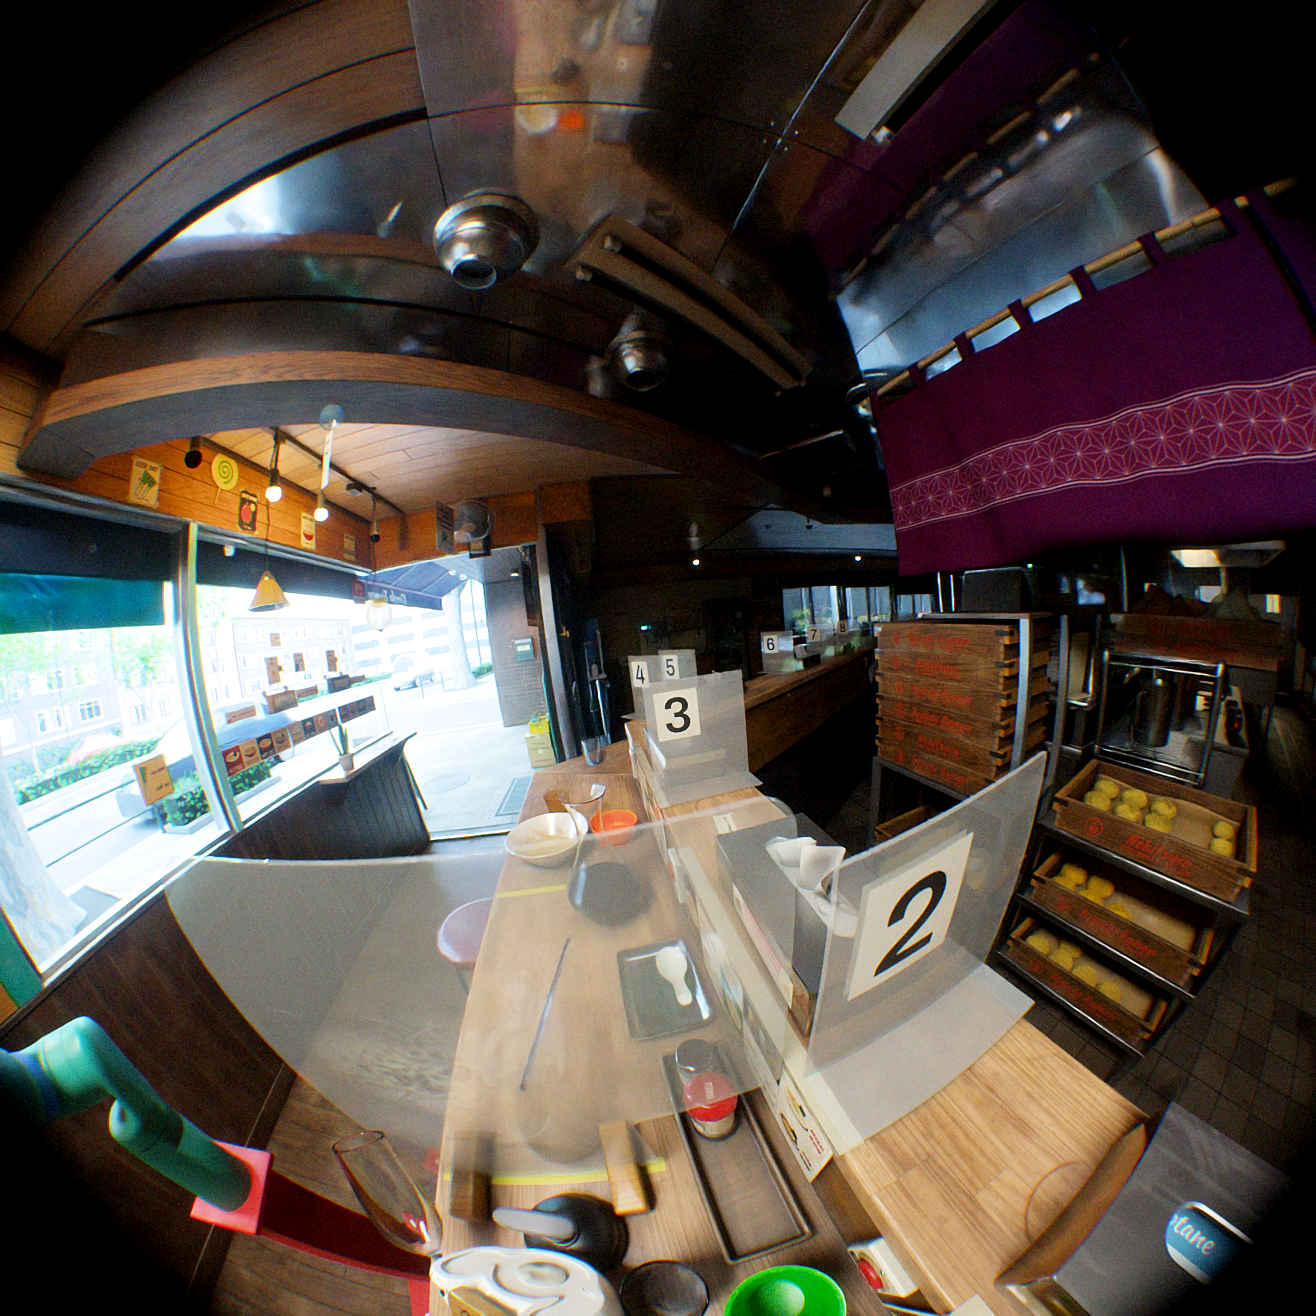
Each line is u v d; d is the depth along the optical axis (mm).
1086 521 469
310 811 1229
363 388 574
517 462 1852
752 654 6598
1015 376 522
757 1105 258
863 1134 119
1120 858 475
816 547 6009
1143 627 608
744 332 921
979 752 979
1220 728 629
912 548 1058
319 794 1330
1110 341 254
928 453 880
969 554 849
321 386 487
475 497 2203
